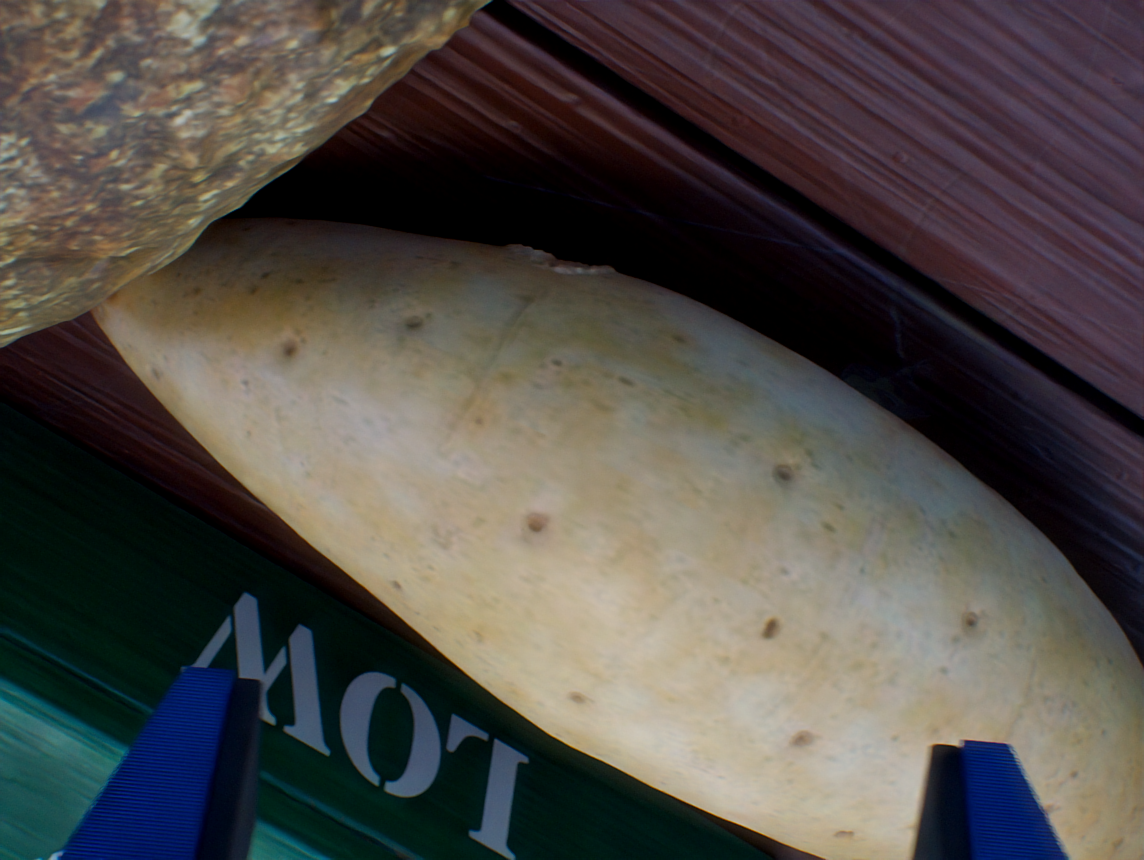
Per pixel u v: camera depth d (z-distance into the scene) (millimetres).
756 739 449
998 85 447
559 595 438
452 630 449
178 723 207
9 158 367
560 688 447
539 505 435
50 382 507
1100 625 484
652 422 437
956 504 460
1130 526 506
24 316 401
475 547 438
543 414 436
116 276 404
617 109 457
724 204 467
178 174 381
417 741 530
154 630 506
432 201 472
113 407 510
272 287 453
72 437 515
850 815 463
